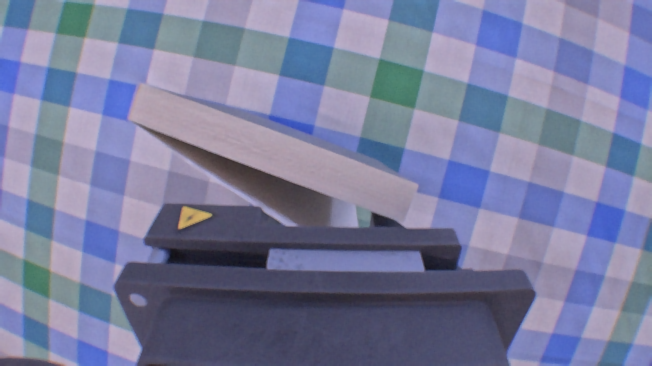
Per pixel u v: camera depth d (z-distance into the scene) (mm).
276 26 291
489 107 292
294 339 80
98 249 314
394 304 89
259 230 106
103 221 312
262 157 135
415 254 102
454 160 297
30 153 309
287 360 76
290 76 295
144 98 134
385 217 155
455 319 85
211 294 88
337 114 297
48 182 310
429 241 103
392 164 299
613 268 301
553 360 311
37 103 304
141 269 91
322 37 291
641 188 293
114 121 303
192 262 108
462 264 305
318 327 83
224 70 296
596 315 306
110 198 309
